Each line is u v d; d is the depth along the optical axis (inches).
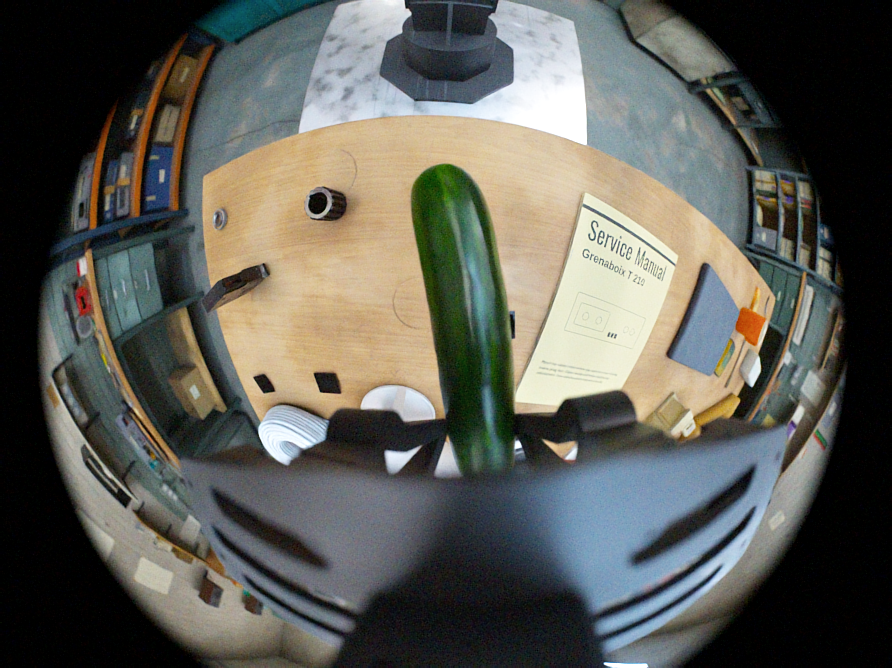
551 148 6.89
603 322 10.39
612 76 16.47
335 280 9.68
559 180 7.58
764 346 25.52
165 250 31.35
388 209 8.35
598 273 9.22
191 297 34.89
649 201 7.36
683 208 7.05
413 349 11.34
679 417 11.81
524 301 10.21
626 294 9.63
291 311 10.31
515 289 9.95
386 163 7.41
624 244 8.44
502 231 8.79
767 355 23.69
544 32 4.27
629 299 9.74
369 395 12.35
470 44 4.39
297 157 6.83
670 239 8.12
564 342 10.93
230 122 20.00
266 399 13.26
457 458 4.41
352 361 11.66
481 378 3.57
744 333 9.19
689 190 26.51
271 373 12.16
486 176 7.72
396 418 2.73
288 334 10.91
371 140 6.86
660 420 13.38
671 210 7.31
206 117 16.11
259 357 11.61
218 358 48.88
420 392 12.58
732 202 22.47
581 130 8.48
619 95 19.09
